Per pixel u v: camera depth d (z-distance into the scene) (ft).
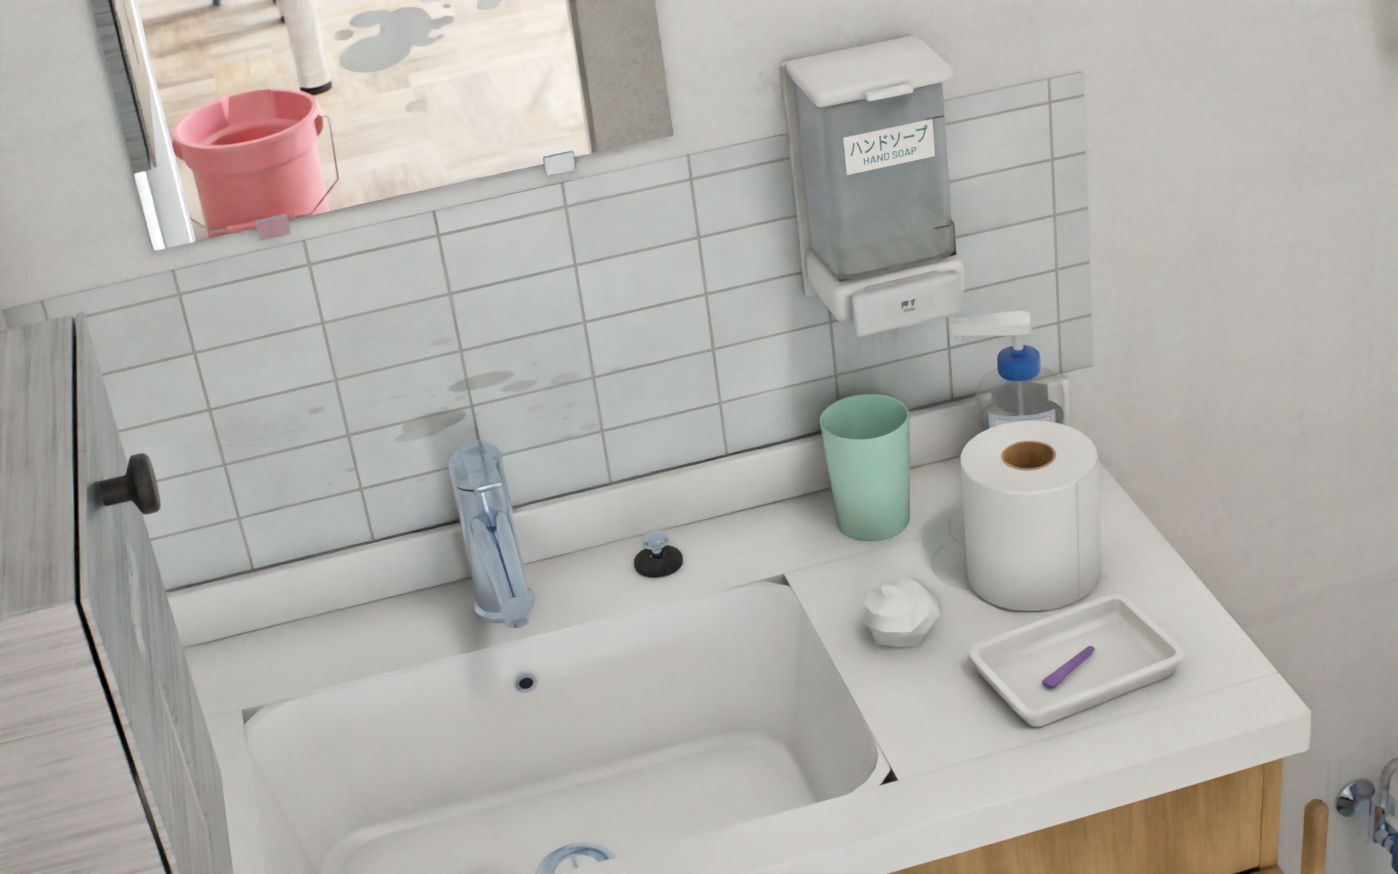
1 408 3.180
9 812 2.818
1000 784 4.766
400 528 5.637
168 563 5.500
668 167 5.347
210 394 5.305
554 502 5.695
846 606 5.420
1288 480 6.391
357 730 5.423
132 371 5.218
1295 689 6.823
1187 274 5.931
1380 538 6.609
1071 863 5.010
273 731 5.325
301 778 5.383
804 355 5.716
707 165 5.373
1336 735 6.980
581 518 5.726
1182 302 5.972
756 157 5.398
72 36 4.788
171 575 5.519
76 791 2.831
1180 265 5.910
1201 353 6.075
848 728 5.137
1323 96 5.770
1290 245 5.978
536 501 5.717
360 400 5.426
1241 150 5.783
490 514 5.363
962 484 5.288
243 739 5.225
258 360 5.297
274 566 5.596
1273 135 5.787
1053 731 4.902
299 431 5.421
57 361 3.293
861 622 5.354
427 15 4.973
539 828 5.444
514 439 5.602
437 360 5.431
